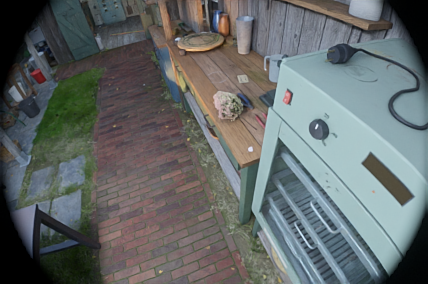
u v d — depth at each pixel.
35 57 2.786
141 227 1.480
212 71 1.307
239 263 1.269
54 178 1.843
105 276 1.236
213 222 1.478
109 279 1.223
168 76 2.228
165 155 1.968
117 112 2.529
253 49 1.506
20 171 1.939
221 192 1.634
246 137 0.871
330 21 0.796
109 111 2.560
